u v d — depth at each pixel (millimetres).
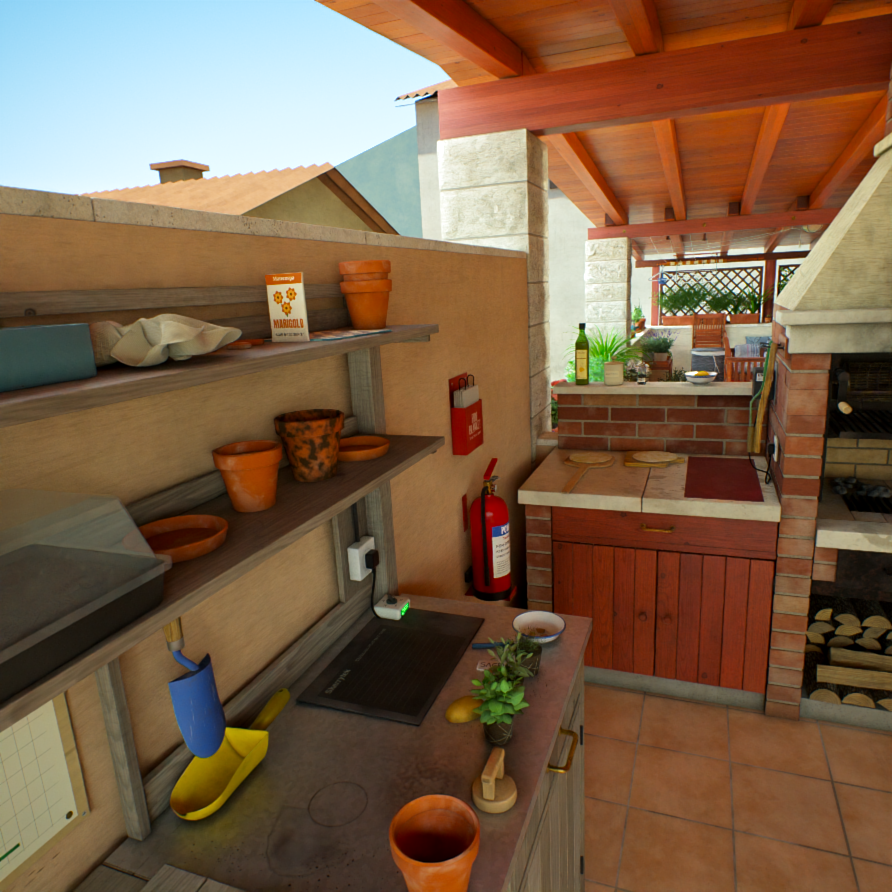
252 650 1314
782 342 2340
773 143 4284
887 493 2594
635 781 2276
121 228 981
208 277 1157
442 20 2195
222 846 985
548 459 3119
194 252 1123
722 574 2506
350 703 1302
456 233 3277
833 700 2494
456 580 2422
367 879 917
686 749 2417
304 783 1103
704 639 2594
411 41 2812
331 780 1107
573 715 1495
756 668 2548
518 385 3130
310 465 1204
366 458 1352
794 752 2373
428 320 2082
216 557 885
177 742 1130
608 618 2719
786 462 2327
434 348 2138
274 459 1053
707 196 6414
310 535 1495
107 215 958
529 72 3245
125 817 1001
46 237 871
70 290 864
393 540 1720
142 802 998
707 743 2442
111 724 958
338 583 1578
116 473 990
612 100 2950
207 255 1152
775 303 2839
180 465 1112
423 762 1138
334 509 1082
